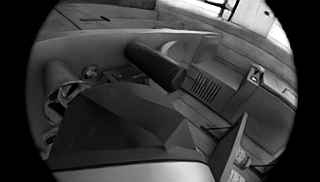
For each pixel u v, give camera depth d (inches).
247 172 20.87
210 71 30.89
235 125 21.32
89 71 11.93
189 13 44.04
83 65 11.34
